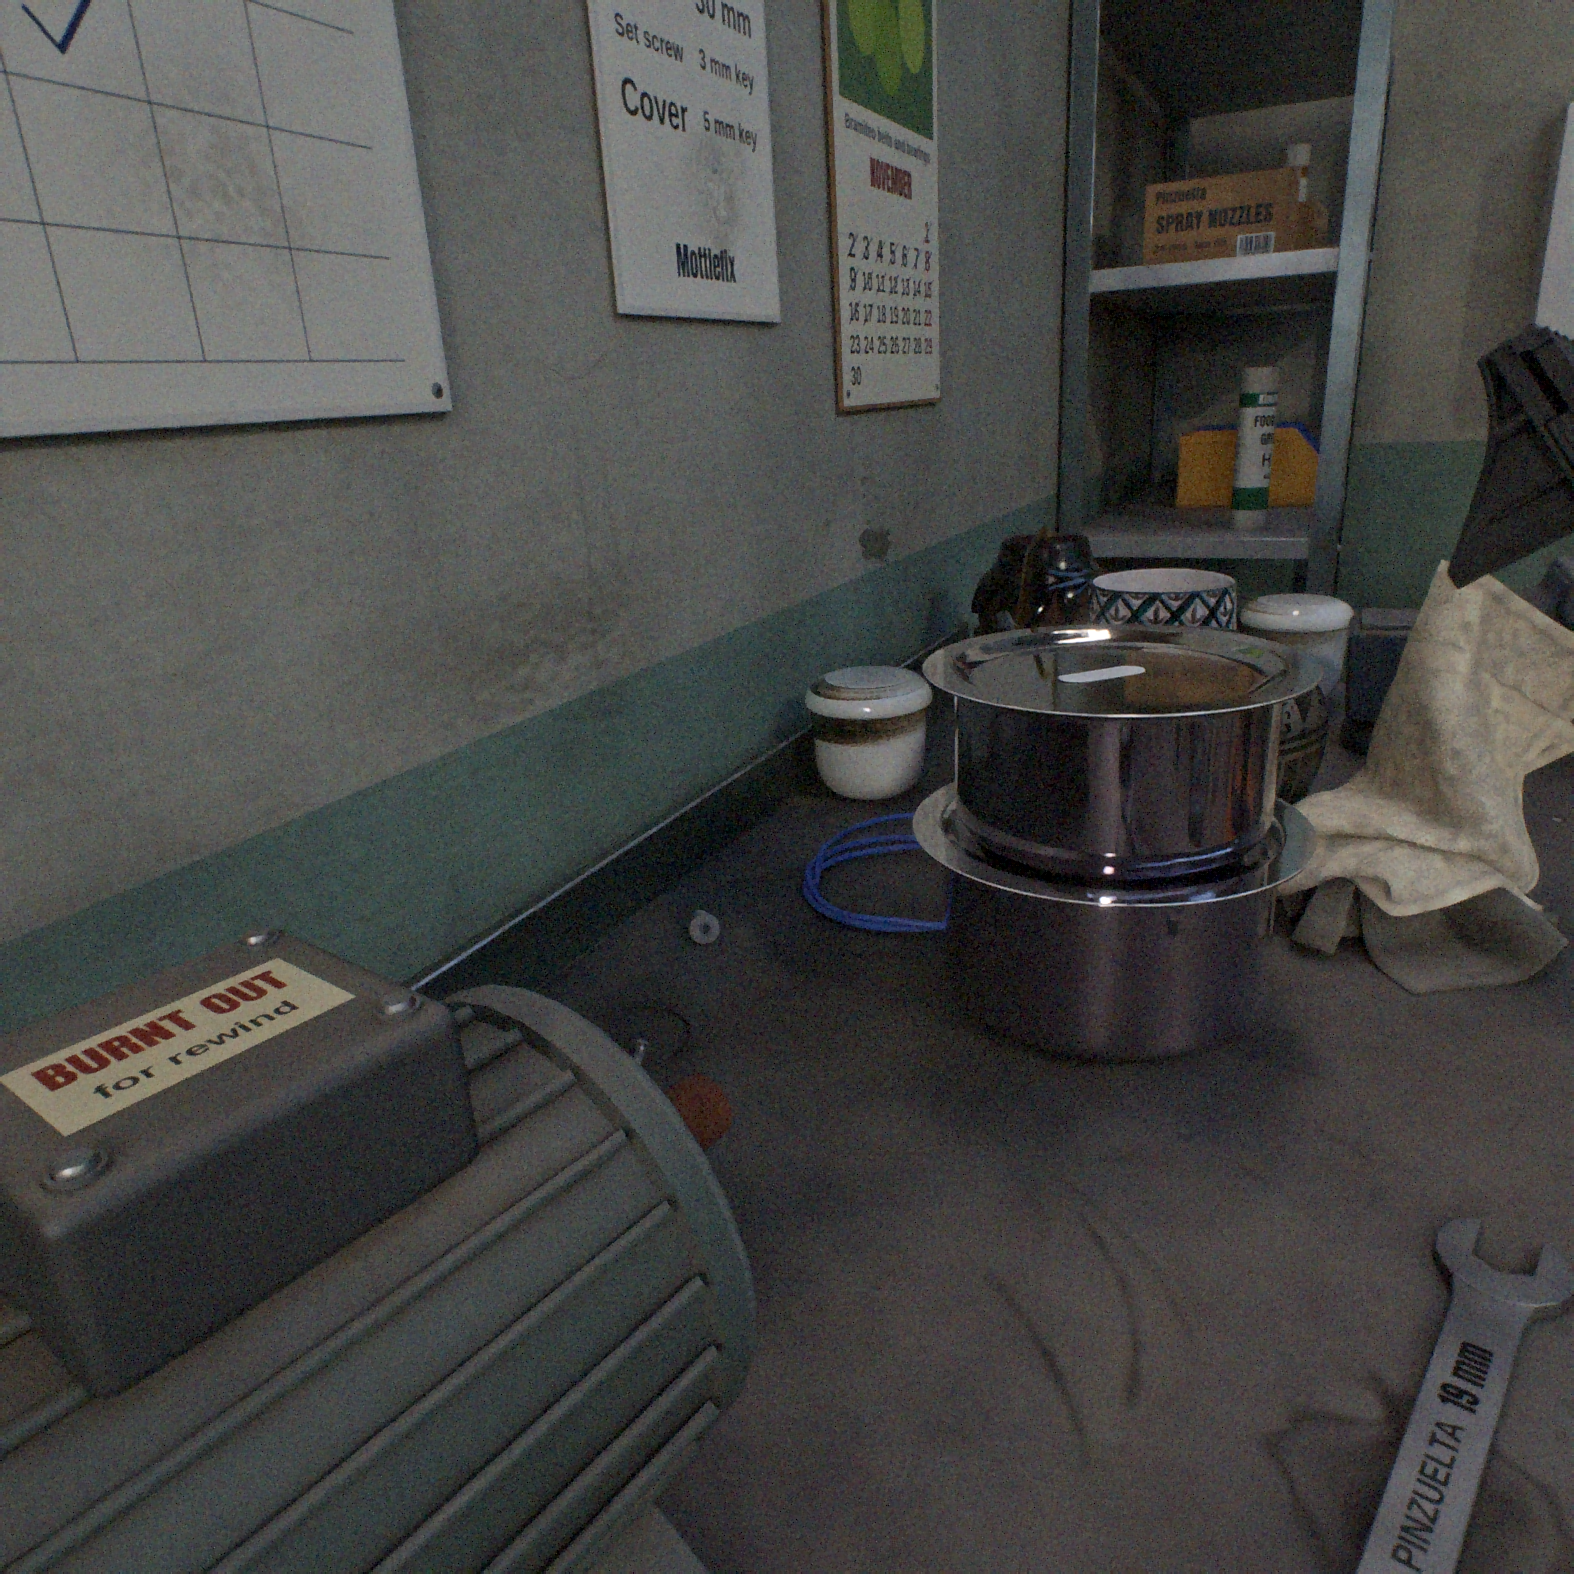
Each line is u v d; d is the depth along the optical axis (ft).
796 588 3.122
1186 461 6.629
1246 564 8.367
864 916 2.303
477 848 2.043
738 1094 1.790
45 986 1.365
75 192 1.277
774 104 2.741
